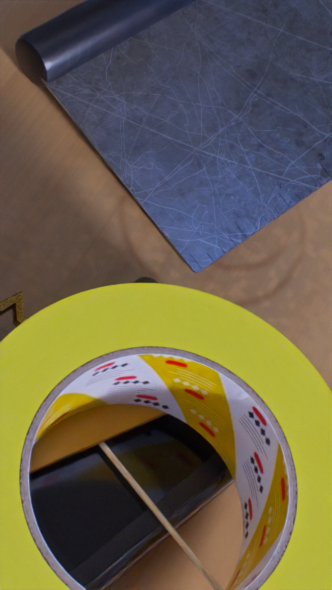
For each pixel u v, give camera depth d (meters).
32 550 0.344
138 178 0.478
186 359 0.377
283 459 0.372
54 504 0.404
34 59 0.478
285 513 0.367
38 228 0.466
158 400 0.412
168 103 0.494
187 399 0.404
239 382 0.378
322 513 0.367
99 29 0.487
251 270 0.478
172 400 0.409
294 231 0.490
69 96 0.483
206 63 0.506
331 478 0.372
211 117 0.498
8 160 0.476
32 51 0.477
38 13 0.509
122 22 0.493
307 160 0.503
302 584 0.358
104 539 0.403
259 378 0.380
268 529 0.381
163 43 0.504
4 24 0.503
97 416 0.414
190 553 0.404
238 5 0.521
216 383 0.384
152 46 0.502
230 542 0.429
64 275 0.460
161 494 0.415
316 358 0.468
